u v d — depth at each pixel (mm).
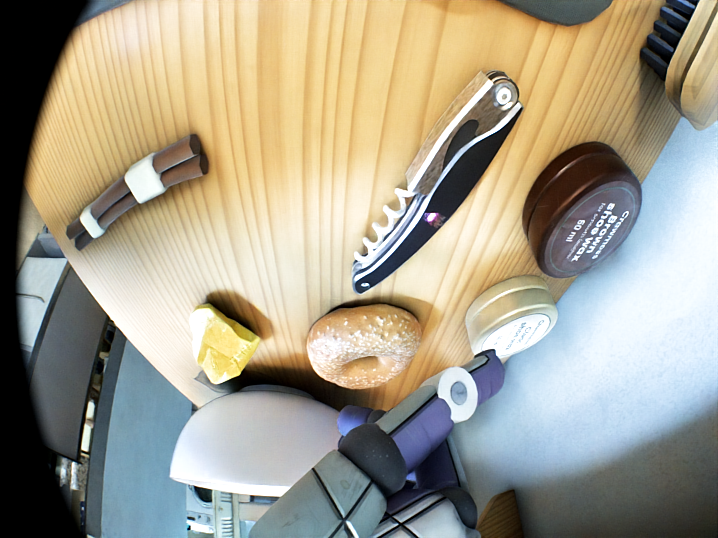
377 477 68
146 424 847
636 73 100
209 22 60
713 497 92
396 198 135
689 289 135
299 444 189
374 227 135
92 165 68
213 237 123
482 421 416
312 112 96
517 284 199
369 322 177
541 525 258
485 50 91
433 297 201
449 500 69
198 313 140
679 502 116
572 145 129
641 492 150
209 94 77
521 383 325
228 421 178
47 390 363
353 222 140
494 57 94
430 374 309
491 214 155
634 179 118
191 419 185
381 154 117
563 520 227
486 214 154
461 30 85
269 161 105
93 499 400
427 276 183
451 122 101
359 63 88
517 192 146
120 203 81
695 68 64
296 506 55
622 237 151
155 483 798
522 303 190
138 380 845
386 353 188
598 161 118
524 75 100
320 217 133
